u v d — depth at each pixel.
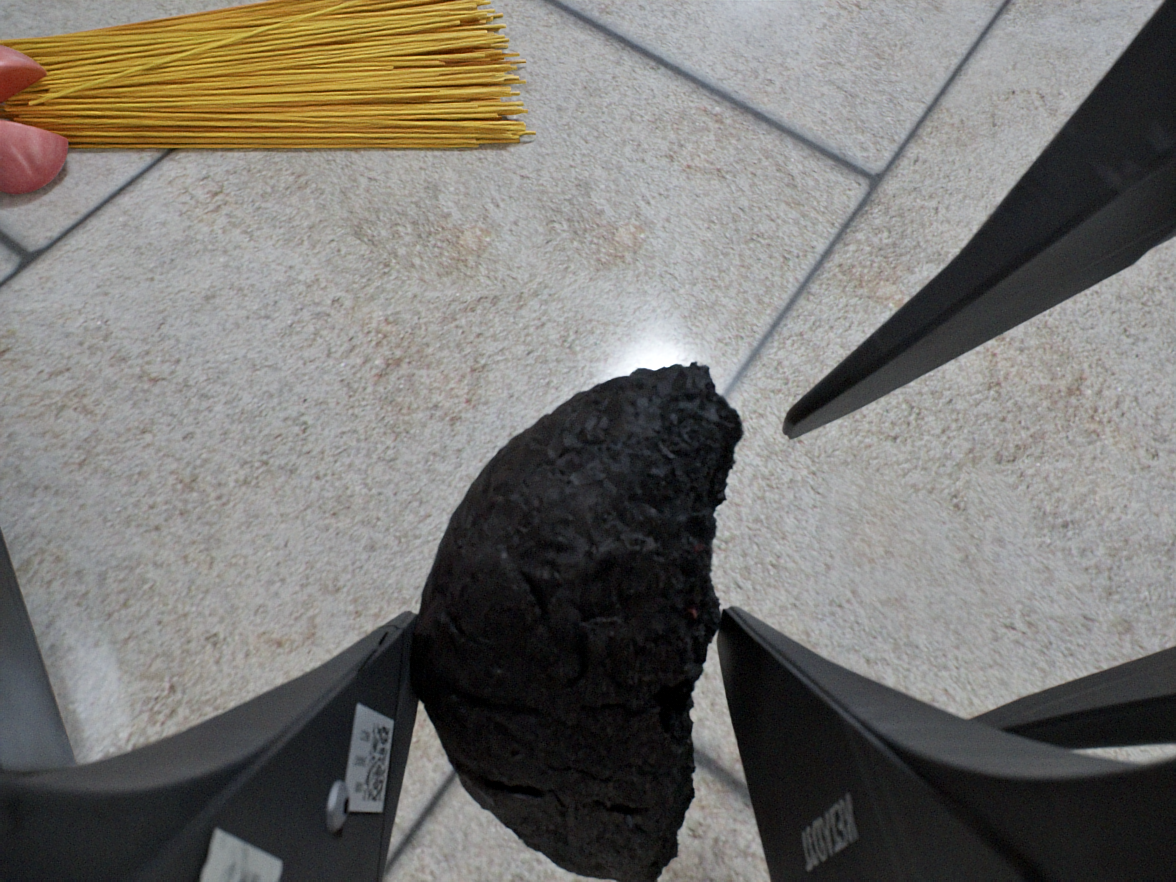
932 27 0.476
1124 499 0.357
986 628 0.330
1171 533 0.352
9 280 0.369
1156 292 0.406
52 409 0.345
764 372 0.373
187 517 0.329
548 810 0.128
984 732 0.077
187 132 0.399
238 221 0.390
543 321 0.377
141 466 0.337
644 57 0.452
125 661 0.305
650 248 0.398
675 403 0.115
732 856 0.290
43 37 0.406
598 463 0.111
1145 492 0.359
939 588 0.335
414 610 0.319
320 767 0.091
